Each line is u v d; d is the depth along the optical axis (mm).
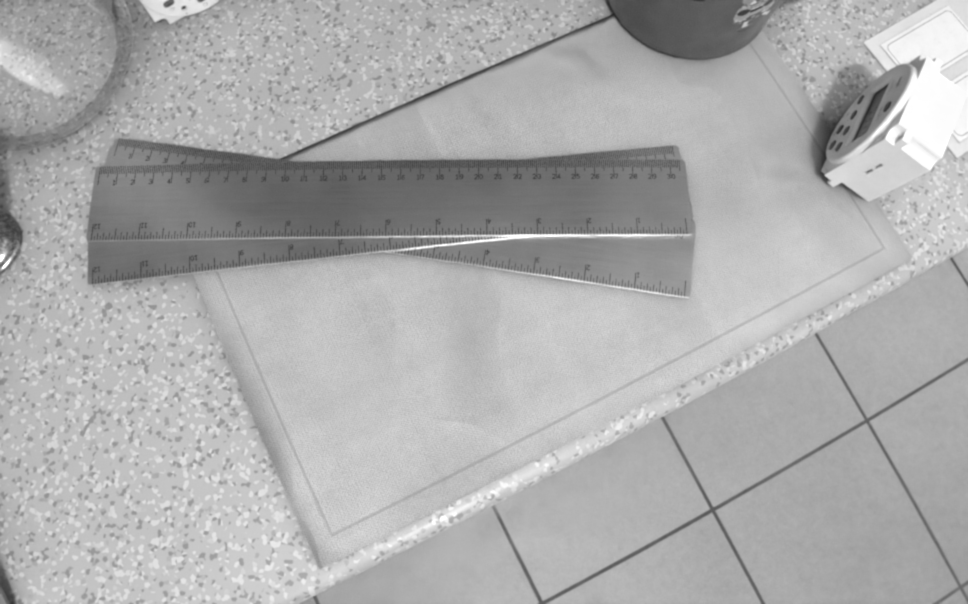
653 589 1167
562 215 360
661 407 345
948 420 1239
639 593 1165
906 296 1295
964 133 382
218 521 329
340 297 353
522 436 338
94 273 352
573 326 351
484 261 356
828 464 1219
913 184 375
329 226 357
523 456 336
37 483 332
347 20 395
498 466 334
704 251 361
